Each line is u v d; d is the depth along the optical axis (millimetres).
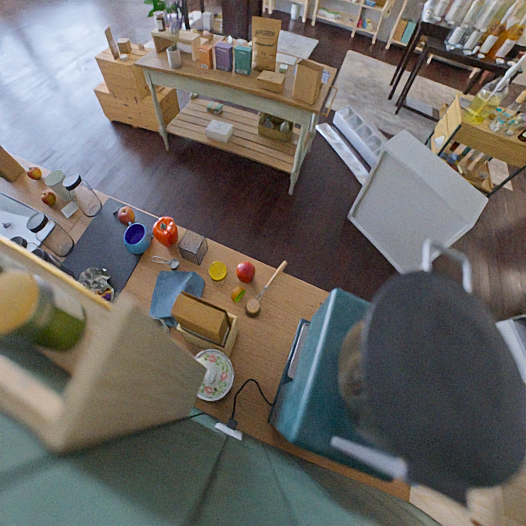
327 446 343
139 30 3719
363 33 4205
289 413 426
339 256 2030
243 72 1618
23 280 227
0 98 2724
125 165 2318
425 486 169
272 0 4357
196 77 1599
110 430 189
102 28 3697
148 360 228
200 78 1596
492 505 442
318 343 416
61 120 2606
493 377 202
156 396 277
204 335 658
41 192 1027
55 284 339
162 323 741
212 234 2037
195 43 1613
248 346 815
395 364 204
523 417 193
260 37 1467
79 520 100
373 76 3458
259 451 502
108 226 963
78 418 143
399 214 1735
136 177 2256
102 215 983
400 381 198
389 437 184
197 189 2223
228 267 926
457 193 1399
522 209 2491
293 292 902
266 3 4324
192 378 428
